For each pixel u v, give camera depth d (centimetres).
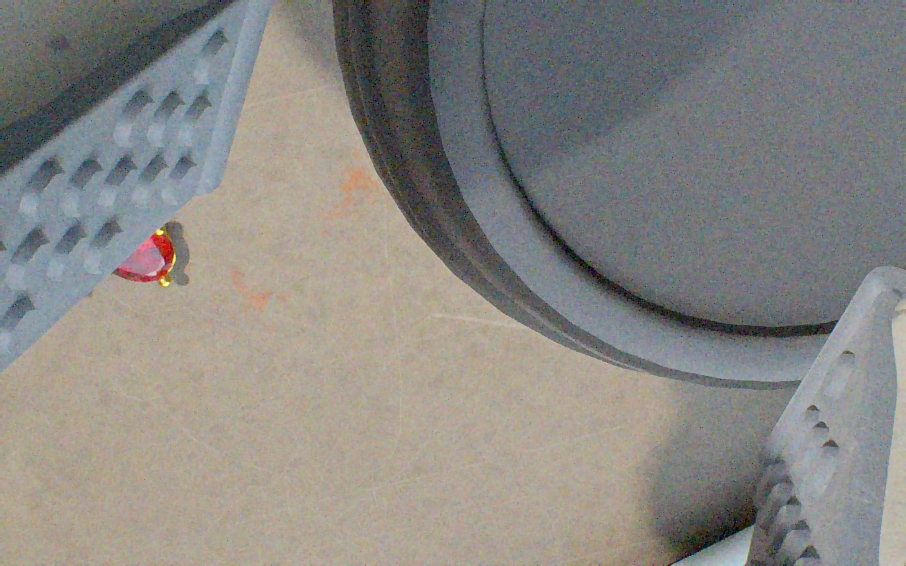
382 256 22.9
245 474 24.1
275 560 24.8
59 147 7.3
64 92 7.5
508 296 12.3
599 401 24.3
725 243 11.7
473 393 24.0
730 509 25.4
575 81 11.1
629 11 10.9
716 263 11.8
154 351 23.1
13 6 7.8
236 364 23.4
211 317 23.0
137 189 8.6
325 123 22.0
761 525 8.4
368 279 23.0
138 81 7.9
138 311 22.8
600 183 11.4
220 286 22.8
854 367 8.3
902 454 7.4
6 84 7.2
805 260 11.9
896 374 7.9
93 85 7.6
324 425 23.9
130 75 7.8
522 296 11.6
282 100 21.8
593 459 24.7
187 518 24.4
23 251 7.4
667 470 25.0
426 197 11.8
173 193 9.1
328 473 24.3
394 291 23.2
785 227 11.7
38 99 7.3
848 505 7.0
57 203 7.4
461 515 24.9
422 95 10.9
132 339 23.0
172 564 24.7
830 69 11.2
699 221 11.6
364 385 23.7
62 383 23.2
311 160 22.2
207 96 9.0
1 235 7.2
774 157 11.5
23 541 24.2
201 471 24.0
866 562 6.7
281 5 21.2
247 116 21.8
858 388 7.9
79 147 7.5
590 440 24.6
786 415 9.2
